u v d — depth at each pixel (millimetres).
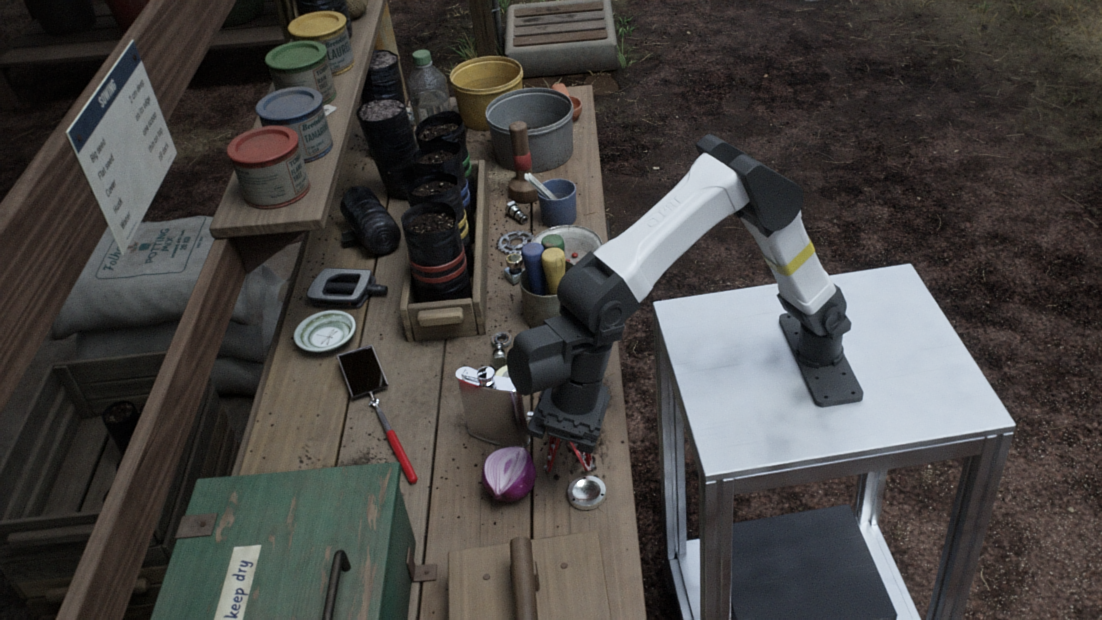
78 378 2273
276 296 2636
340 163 1511
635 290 1139
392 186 1886
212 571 1090
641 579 1223
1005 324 2677
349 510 1143
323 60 1605
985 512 1493
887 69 3828
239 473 1402
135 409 2165
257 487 1179
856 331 1545
